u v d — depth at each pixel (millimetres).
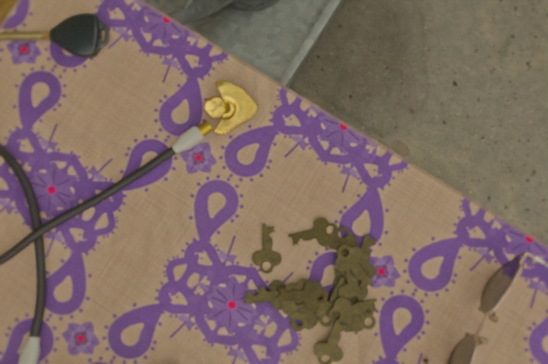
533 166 1238
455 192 410
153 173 413
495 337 399
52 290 404
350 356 398
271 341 399
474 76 1262
